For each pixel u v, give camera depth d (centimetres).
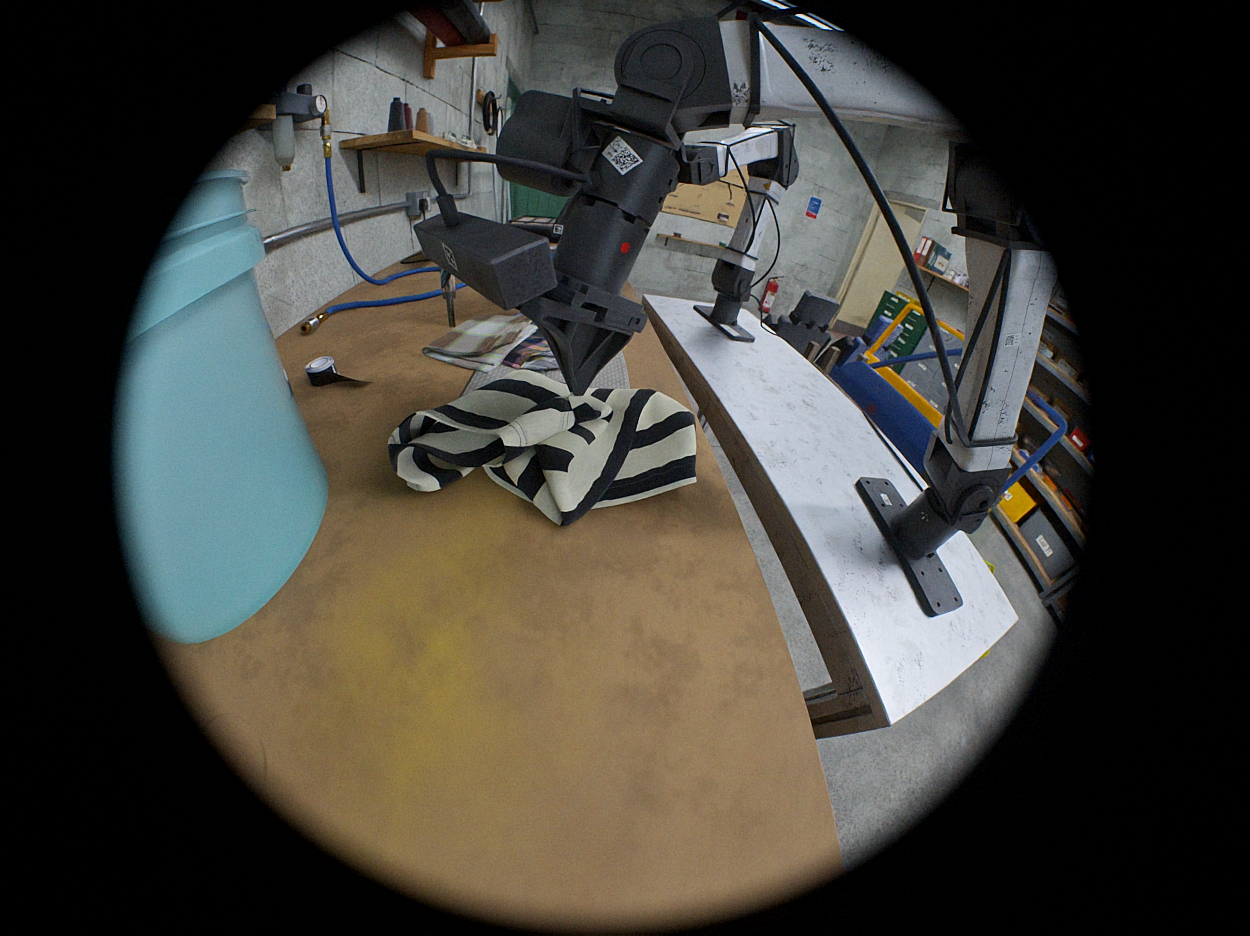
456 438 31.8
